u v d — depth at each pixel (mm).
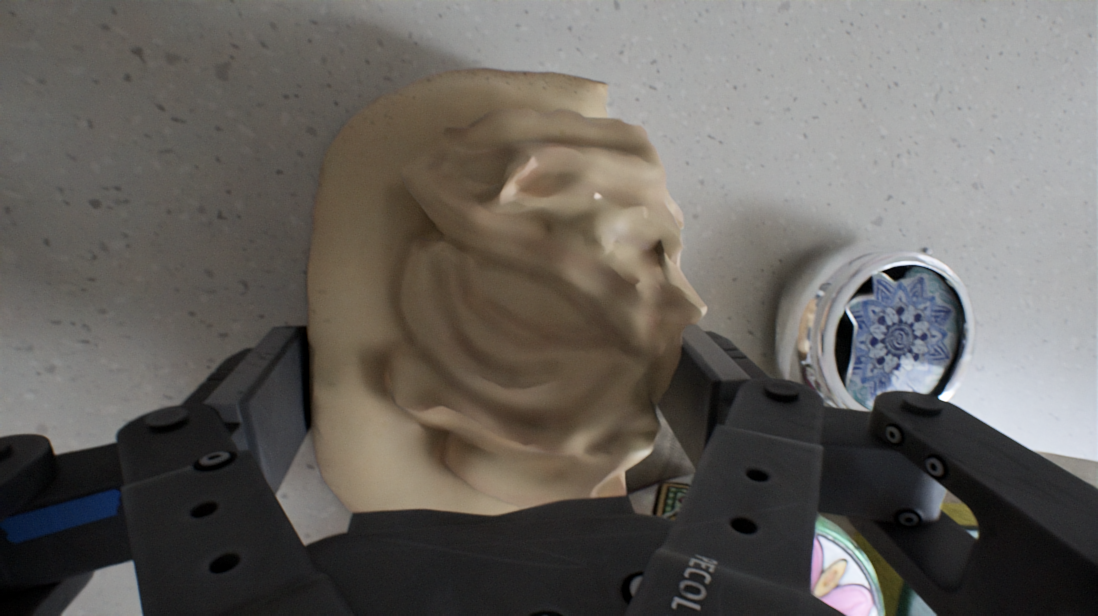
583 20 157
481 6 149
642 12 163
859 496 87
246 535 54
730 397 98
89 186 126
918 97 197
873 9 188
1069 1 215
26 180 122
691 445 108
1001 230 215
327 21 138
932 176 202
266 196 137
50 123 122
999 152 211
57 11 121
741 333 182
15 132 121
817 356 165
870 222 195
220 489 60
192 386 135
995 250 214
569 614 52
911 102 196
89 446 130
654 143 167
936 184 203
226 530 54
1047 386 230
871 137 192
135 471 71
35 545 74
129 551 79
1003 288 217
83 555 77
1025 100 213
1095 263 233
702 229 175
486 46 150
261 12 133
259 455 93
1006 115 210
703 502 59
